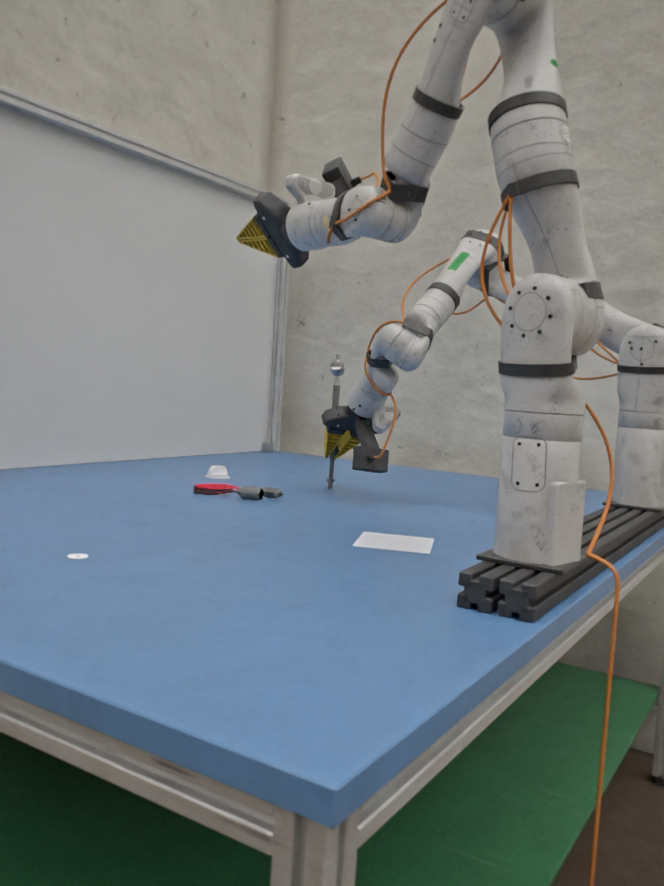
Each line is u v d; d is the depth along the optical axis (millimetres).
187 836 1204
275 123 2686
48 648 662
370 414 1616
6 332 1713
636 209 2079
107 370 1964
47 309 1798
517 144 914
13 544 1030
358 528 1294
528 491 894
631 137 2080
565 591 918
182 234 2145
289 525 1283
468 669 674
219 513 1353
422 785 600
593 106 2129
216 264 2273
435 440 2406
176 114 2309
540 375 878
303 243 1214
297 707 574
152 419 2112
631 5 2070
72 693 585
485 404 2317
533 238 952
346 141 2540
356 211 1074
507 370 911
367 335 2521
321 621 783
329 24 2560
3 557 959
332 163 1303
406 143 1041
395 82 2441
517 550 903
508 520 911
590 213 2141
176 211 2117
